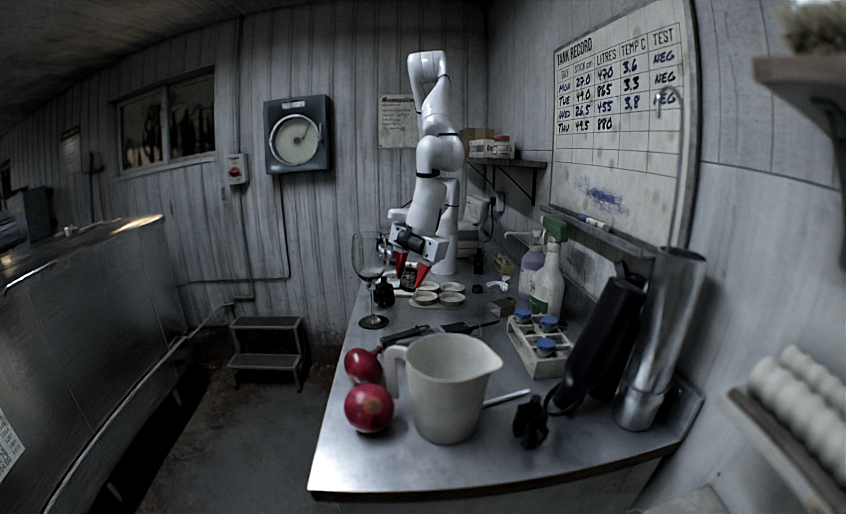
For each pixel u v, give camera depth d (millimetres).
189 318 2004
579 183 791
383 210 1859
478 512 444
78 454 618
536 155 1090
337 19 1424
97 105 1344
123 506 885
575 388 496
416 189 726
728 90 303
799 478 123
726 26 256
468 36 1517
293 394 1868
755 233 311
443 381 418
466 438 482
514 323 750
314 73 1535
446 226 1111
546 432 429
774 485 226
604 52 574
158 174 1624
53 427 538
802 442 151
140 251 1116
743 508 266
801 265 236
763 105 249
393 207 1857
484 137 1463
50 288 611
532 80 1037
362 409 471
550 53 861
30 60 583
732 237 355
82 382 724
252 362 1832
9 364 404
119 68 1284
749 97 269
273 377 2008
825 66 73
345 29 1453
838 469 93
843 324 169
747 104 276
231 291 1959
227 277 1923
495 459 448
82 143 1422
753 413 196
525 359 686
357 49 1506
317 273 1964
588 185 748
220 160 1655
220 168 1672
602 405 541
